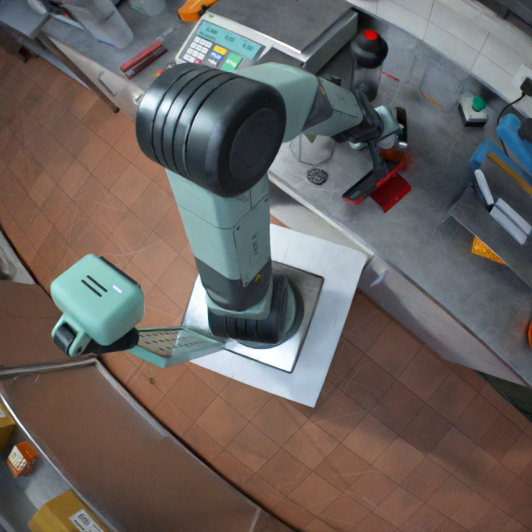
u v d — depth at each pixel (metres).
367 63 0.679
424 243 0.788
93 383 1.537
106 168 1.960
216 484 1.473
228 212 0.322
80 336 0.332
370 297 1.550
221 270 0.414
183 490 1.273
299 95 0.315
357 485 1.551
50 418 1.099
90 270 0.354
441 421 1.535
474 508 1.427
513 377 0.788
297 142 0.860
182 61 0.897
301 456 1.612
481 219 0.712
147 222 1.871
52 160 2.044
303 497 1.580
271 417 1.658
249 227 0.369
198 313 0.768
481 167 0.724
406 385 1.587
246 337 0.578
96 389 1.514
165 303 1.801
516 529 1.348
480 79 0.743
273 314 0.549
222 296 0.475
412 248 0.791
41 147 2.080
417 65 0.843
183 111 0.245
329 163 0.842
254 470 1.633
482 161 0.732
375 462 1.556
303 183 0.845
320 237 1.613
